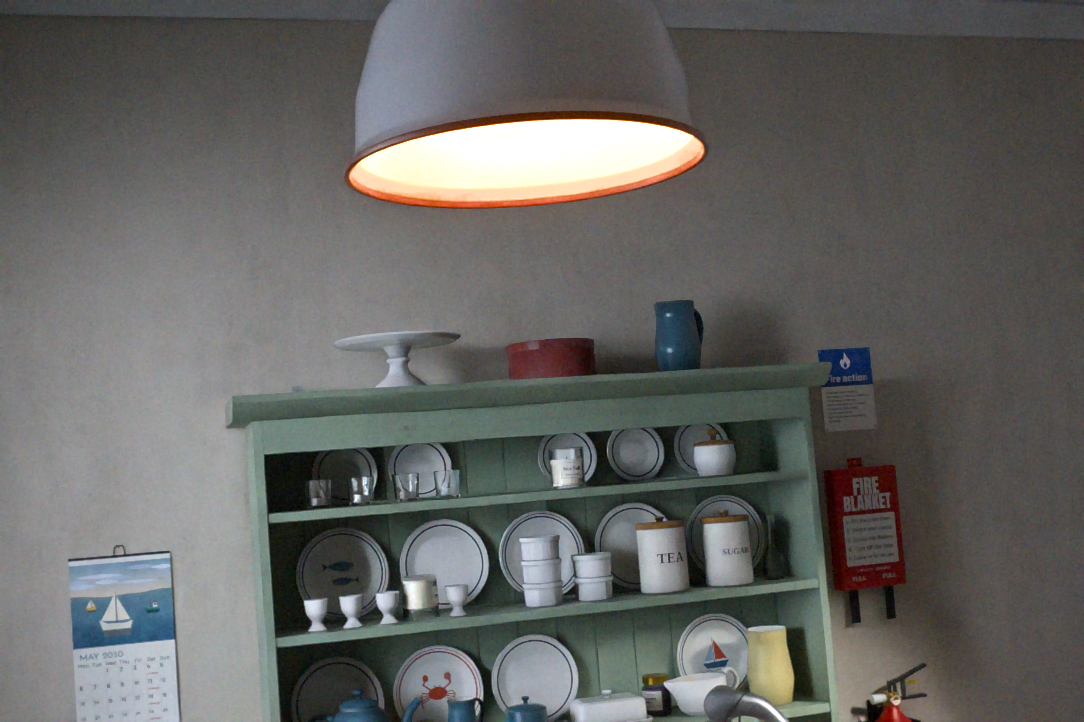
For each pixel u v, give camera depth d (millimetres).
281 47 2993
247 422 2674
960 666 3312
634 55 1042
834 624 3226
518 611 2755
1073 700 3395
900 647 3270
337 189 2995
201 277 2889
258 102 2965
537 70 1008
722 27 3306
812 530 2959
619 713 2822
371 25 3059
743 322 3244
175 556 2811
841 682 3215
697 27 3287
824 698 2942
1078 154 3582
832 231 3341
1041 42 3587
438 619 2719
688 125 1063
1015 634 3366
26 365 2768
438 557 2924
